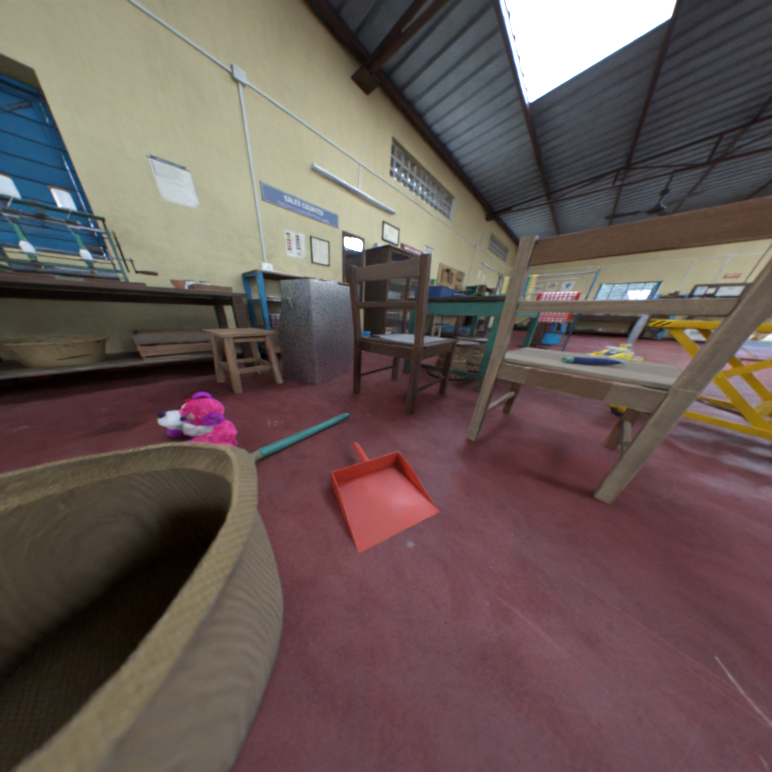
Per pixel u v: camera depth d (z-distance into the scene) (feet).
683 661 1.002
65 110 3.571
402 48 6.146
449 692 0.898
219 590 0.538
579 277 21.660
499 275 20.937
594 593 1.240
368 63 6.223
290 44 5.244
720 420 2.719
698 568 1.385
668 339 18.979
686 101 7.928
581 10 5.586
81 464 0.930
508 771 0.746
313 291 3.824
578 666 0.977
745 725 0.848
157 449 1.034
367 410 3.442
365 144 7.393
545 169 11.258
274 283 6.765
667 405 1.476
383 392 4.241
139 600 1.107
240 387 3.944
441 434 2.828
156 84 4.103
